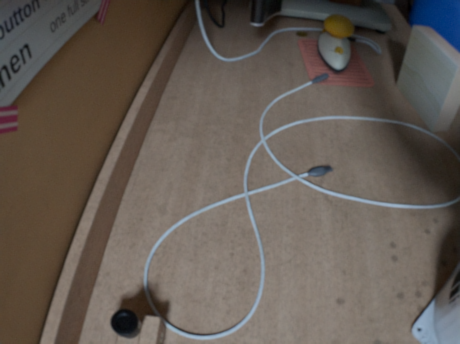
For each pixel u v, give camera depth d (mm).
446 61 436
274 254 372
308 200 419
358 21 720
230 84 573
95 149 366
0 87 192
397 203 415
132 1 407
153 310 324
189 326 319
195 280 351
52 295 282
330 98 553
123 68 417
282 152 470
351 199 418
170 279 351
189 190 427
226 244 379
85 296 320
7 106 203
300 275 355
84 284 318
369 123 515
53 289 285
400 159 466
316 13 727
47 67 251
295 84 577
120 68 408
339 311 327
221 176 442
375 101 554
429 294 333
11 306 218
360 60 638
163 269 358
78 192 333
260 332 315
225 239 383
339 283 348
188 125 505
